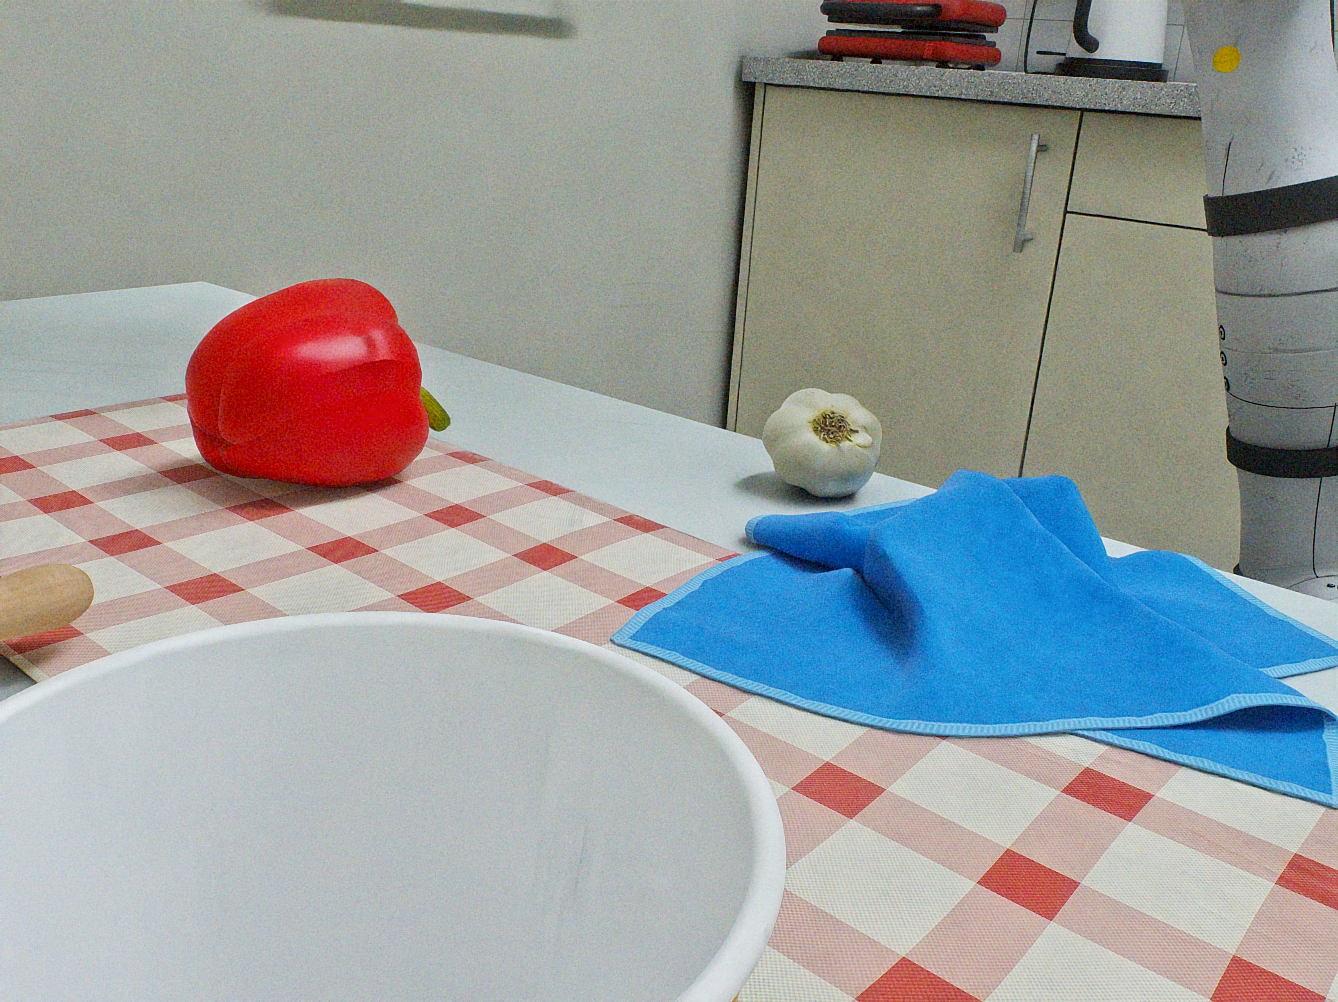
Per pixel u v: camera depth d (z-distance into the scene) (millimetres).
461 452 526
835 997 230
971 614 369
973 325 1926
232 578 388
